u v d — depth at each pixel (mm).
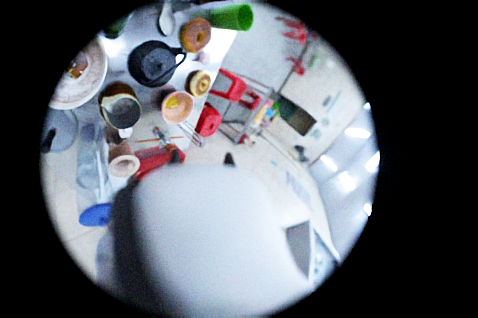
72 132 118
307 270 222
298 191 1305
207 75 279
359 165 896
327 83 1770
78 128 131
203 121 839
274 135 4016
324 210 1332
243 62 1129
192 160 841
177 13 88
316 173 2525
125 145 253
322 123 2468
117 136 239
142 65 125
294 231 567
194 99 356
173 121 316
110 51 85
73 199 246
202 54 215
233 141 1370
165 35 126
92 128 163
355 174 940
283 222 719
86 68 71
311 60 1028
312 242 358
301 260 311
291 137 3531
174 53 148
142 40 109
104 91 128
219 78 1153
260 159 1466
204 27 134
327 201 1408
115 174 218
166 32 120
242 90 996
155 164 395
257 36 791
